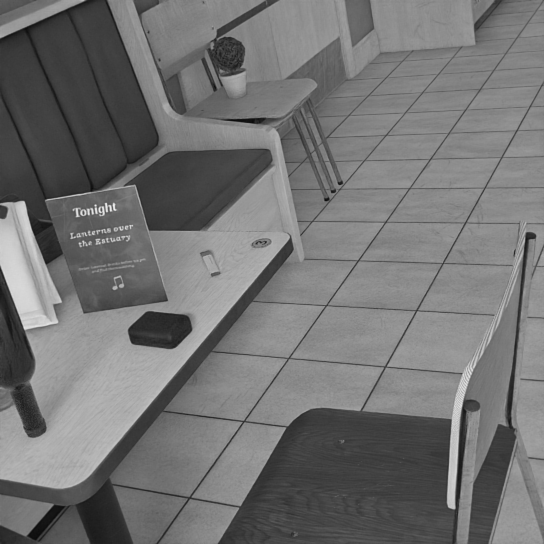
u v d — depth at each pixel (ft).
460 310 8.793
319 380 8.203
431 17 17.246
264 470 5.012
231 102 10.747
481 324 8.498
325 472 4.823
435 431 4.939
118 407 4.036
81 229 4.689
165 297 4.848
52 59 8.862
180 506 7.040
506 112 13.520
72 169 8.949
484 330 8.397
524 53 16.047
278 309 9.529
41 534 7.070
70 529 7.055
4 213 4.866
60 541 6.954
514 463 6.727
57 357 4.554
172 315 4.482
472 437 3.287
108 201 4.607
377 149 13.205
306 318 9.245
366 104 15.225
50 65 8.864
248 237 5.401
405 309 9.015
